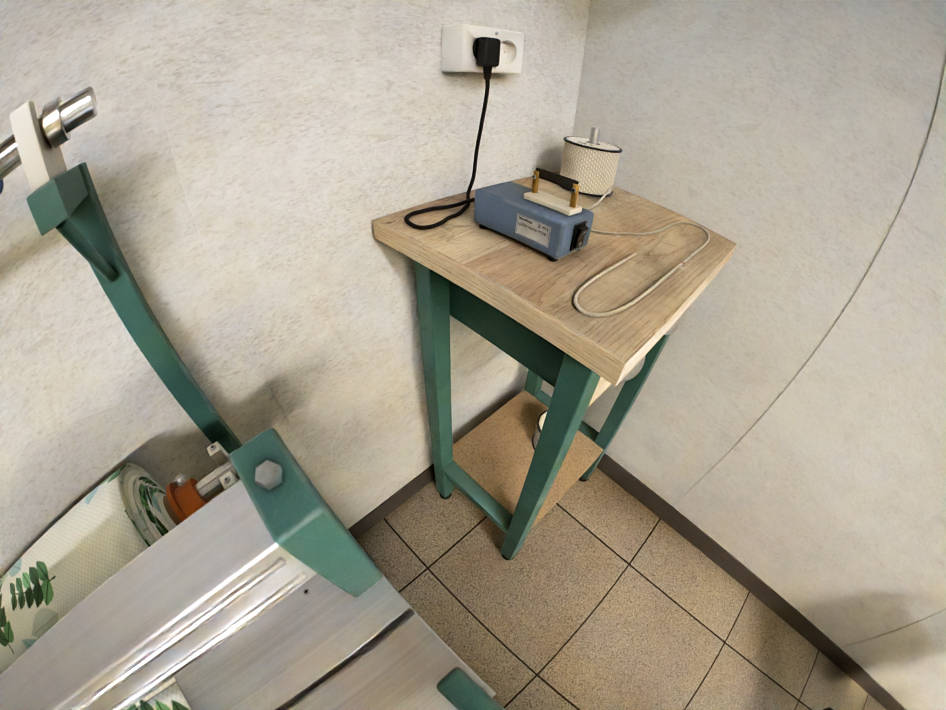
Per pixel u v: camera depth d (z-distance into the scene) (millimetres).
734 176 467
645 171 590
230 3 158
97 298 251
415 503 1128
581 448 1023
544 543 1058
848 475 531
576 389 422
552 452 532
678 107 459
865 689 554
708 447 832
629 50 439
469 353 898
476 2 319
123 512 230
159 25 126
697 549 1032
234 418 498
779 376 596
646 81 464
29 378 208
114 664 77
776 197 430
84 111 87
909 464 391
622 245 452
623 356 305
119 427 343
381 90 352
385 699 169
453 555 1027
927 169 174
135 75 147
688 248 476
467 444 1019
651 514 1119
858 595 567
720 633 843
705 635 846
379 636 204
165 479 442
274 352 493
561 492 933
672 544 1048
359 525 1000
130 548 223
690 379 781
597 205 552
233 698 153
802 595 743
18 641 113
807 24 187
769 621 841
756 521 800
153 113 190
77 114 84
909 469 393
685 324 720
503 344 556
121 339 298
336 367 607
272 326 466
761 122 369
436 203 514
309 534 127
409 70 353
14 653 102
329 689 169
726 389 716
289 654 180
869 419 454
